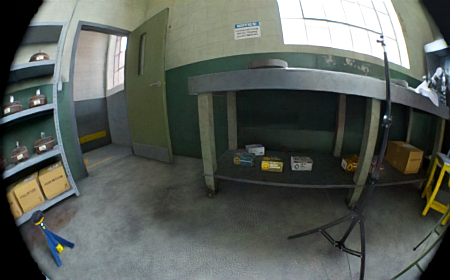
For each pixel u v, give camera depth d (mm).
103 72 2203
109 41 2050
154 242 575
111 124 2555
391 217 441
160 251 524
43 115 505
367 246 367
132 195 976
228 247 598
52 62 362
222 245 611
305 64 1162
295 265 440
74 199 677
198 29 1396
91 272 214
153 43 1307
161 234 644
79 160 1027
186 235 666
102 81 2240
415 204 364
